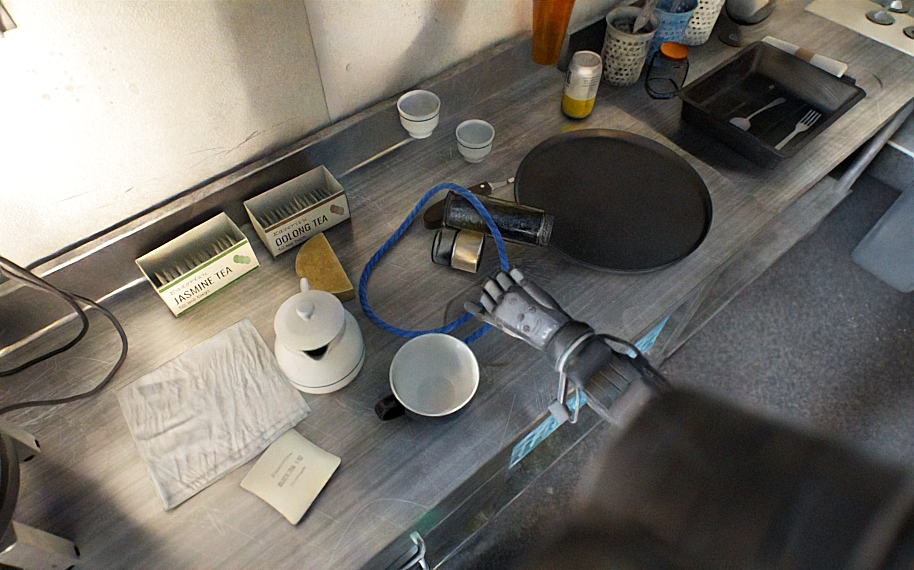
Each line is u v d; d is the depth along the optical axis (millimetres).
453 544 1367
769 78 1284
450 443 750
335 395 791
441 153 1087
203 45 764
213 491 714
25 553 589
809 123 1199
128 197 837
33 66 653
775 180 1100
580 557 157
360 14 892
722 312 1937
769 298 1972
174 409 774
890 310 1943
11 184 720
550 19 1203
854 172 1839
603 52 1249
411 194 1022
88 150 755
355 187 1032
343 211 959
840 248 2105
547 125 1136
